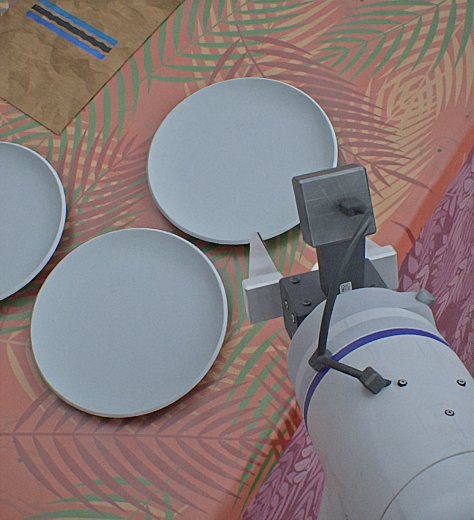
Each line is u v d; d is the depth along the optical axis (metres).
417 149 0.913
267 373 0.847
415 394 0.546
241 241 0.884
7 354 0.893
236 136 0.941
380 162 0.913
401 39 0.966
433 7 0.976
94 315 0.887
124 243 0.907
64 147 0.975
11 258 0.925
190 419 0.841
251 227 0.896
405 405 0.541
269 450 0.826
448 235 1.043
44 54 1.026
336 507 0.562
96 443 0.845
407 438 0.522
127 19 1.028
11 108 1.006
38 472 0.843
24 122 0.996
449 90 0.933
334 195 0.624
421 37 0.963
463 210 1.054
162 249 0.900
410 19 0.974
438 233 1.005
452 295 1.203
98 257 0.908
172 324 0.872
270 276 0.721
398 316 0.612
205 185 0.924
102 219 0.935
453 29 0.961
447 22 0.966
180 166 0.936
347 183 0.624
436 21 0.968
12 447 0.855
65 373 0.866
